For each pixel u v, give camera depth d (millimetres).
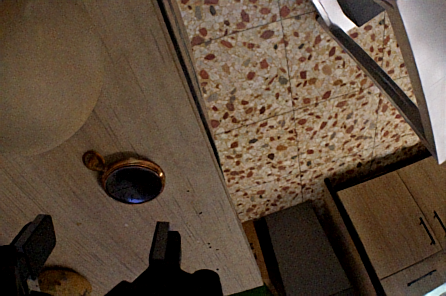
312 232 1868
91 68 140
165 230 171
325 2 1002
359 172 1953
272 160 1705
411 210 1613
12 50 106
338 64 1370
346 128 1656
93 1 161
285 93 1423
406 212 1614
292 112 1507
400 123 1724
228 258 384
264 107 1454
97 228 295
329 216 2044
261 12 1146
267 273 1780
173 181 271
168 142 241
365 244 1562
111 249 324
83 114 144
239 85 1348
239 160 1654
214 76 1294
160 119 226
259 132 1551
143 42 185
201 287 129
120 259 341
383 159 1920
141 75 199
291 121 1544
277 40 1238
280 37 1231
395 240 1529
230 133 1518
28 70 111
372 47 1339
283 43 1252
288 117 1523
